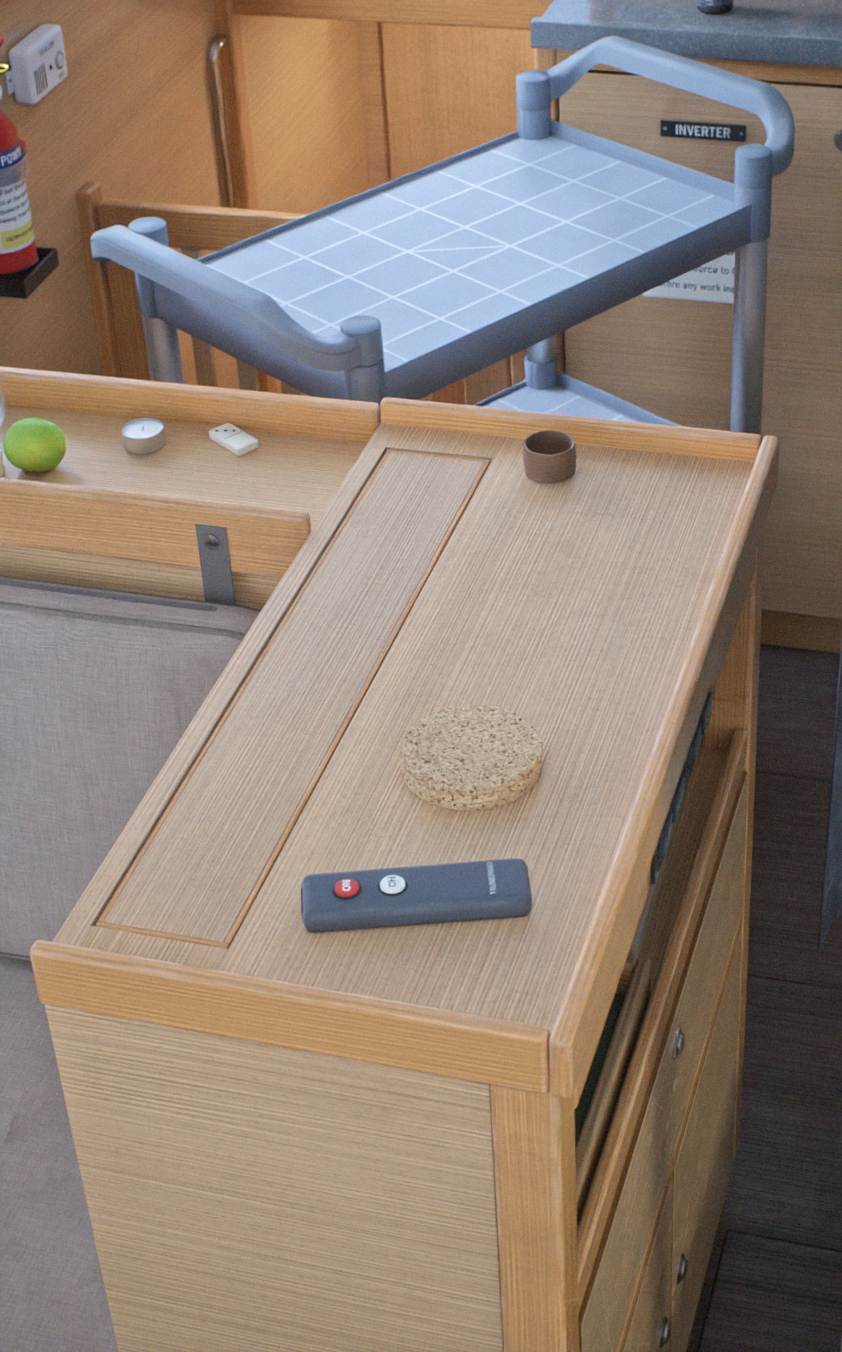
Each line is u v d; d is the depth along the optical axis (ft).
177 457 6.696
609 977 4.776
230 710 5.539
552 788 5.224
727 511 6.180
